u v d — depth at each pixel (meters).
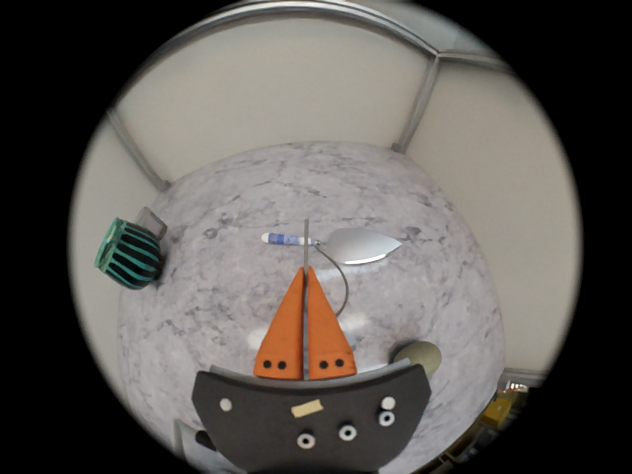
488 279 0.194
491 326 0.127
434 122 0.259
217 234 0.211
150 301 0.114
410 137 0.409
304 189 0.279
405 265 0.206
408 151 0.469
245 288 0.171
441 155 0.310
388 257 0.211
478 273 0.203
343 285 0.185
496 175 0.132
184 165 0.308
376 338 0.149
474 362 0.094
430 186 0.361
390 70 0.154
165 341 0.090
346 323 0.160
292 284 0.098
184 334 0.113
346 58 0.134
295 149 0.395
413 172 0.393
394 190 0.308
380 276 0.194
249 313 0.155
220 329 0.135
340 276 0.191
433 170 0.377
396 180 0.337
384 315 0.165
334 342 0.054
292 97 0.258
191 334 0.118
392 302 0.175
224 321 0.143
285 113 0.310
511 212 0.115
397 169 0.380
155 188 0.262
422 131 0.338
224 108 0.208
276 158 0.356
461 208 0.302
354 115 0.353
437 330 0.148
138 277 0.080
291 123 0.354
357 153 0.407
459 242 0.246
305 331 0.152
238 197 0.262
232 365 0.112
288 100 0.266
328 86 0.236
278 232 0.221
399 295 0.180
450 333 0.142
